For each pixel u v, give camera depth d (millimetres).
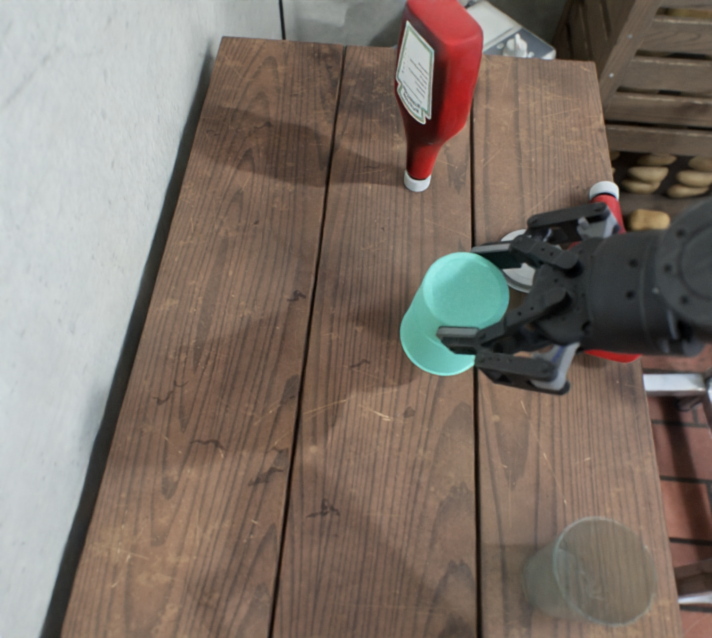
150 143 643
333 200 674
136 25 583
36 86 423
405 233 656
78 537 546
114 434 547
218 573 494
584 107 750
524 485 532
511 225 663
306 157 702
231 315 604
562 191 687
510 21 1254
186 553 500
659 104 1219
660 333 333
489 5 1278
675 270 273
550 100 754
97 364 556
